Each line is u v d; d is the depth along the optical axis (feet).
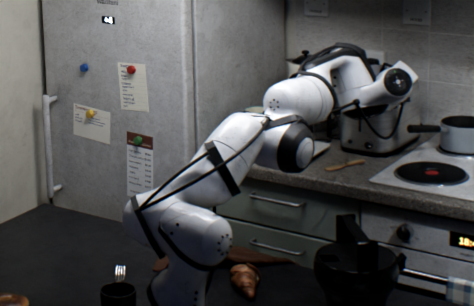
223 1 10.560
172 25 10.124
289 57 11.716
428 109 10.748
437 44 10.573
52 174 11.269
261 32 11.191
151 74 10.386
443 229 8.851
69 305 8.504
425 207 8.861
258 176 9.893
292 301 8.369
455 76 10.505
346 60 8.415
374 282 7.671
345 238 8.221
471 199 8.729
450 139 9.844
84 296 8.653
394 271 7.760
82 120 11.072
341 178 9.457
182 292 6.913
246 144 7.071
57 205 11.518
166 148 10.417
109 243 9.722
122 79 10.631
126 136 10.723
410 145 10.275
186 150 10.276
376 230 9.258
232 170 7.112
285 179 9.707
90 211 11.216
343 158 9.998
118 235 9.899
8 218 11.183
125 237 9.843
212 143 7.198
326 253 8.048
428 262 8.987
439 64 10.593
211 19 10.415
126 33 10.503
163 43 10.229
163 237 6.871
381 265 7.779
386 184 9.204
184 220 6.803
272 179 9.798
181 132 10.266
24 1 11.112
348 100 8.415
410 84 8.283
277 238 9.951
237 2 10.768
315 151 10.062
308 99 7.684
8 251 9.652
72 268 9.213
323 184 9.459
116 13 10.543
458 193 8.875
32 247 9.717
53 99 11.197
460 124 10.174
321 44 11.411
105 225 10.162
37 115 11.413
